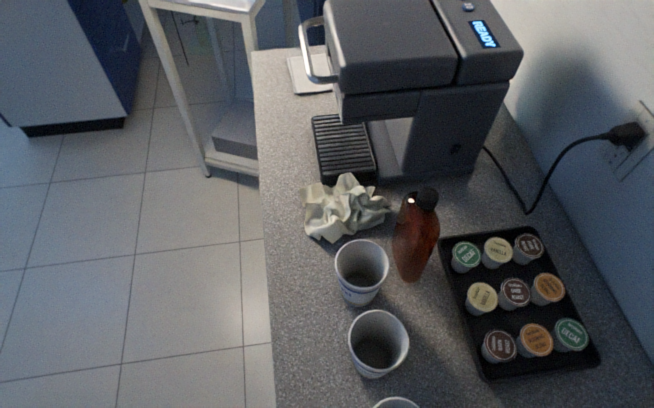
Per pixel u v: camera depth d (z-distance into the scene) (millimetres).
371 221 828
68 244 1824
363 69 627
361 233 817
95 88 1972
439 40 659
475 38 663
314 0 1782
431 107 711
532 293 724
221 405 1465
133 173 2051
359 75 633
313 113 1004
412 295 745
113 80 1962
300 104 1022
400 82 656
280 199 861
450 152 818
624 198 699
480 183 888
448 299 741
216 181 2026
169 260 1784
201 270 1759
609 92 705
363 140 898
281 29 2741
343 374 668
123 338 1595
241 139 1845
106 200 1958
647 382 665
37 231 1860
